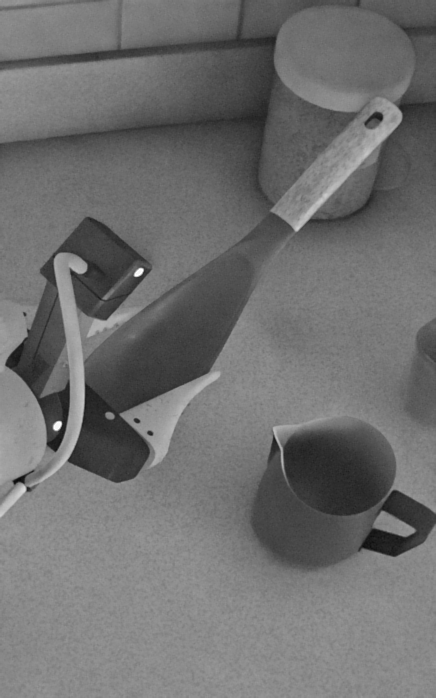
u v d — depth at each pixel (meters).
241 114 1.098
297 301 0.994
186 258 1.009
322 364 0.962
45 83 1.004
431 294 1.010
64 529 0.866
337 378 0.956
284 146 0.977
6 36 0.960
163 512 0.880
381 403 0.946
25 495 0.878
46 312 0.629
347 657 0.829
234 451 0.912
